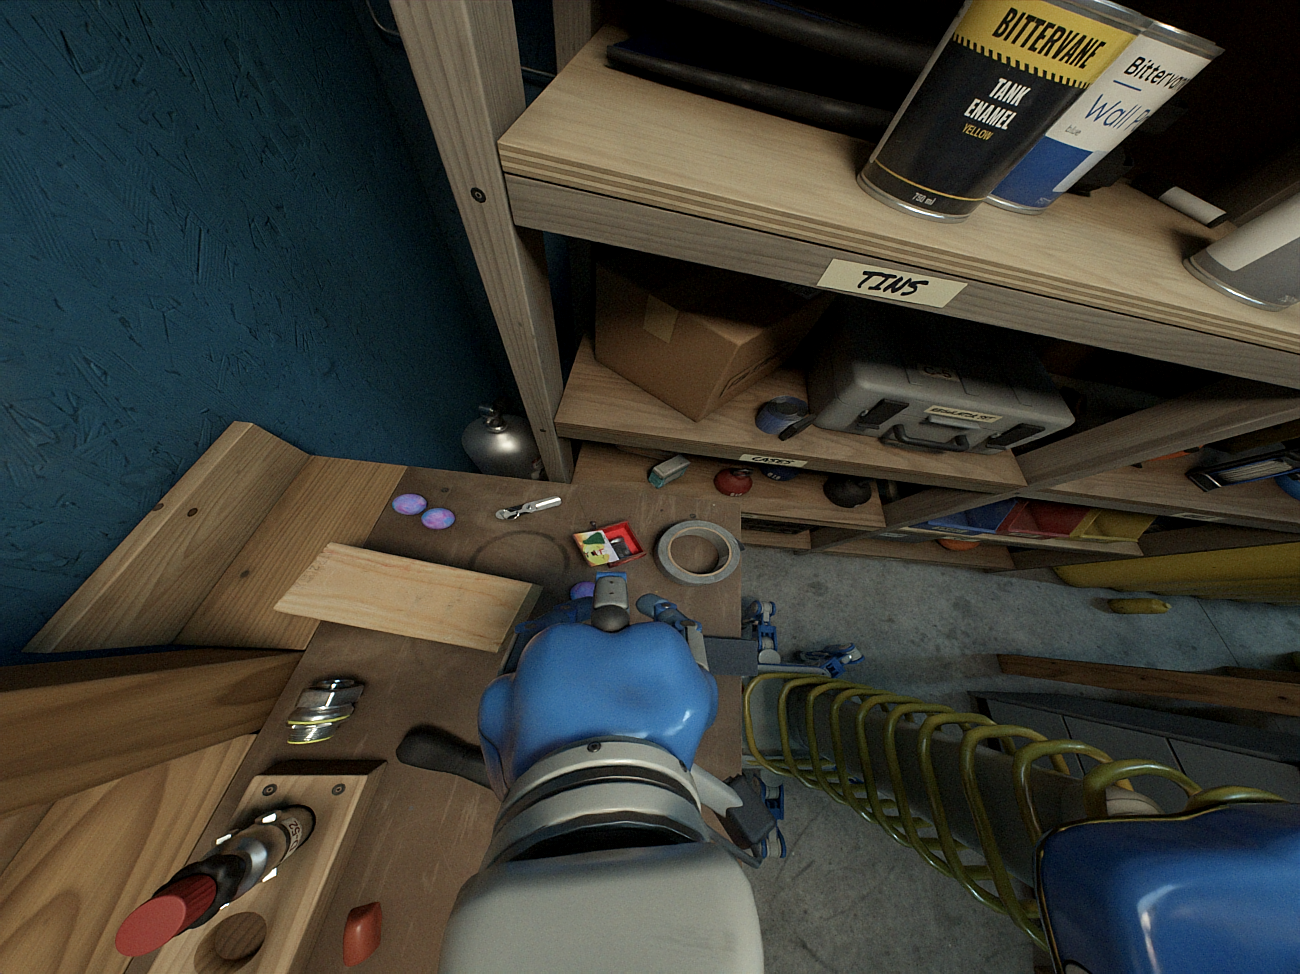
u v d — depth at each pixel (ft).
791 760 2.585
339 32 1.438
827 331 2.182
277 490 1.480
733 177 0.881
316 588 1.116
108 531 1.058
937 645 4.672
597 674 0.433
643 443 2.030
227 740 1.050
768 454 2.062
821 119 1.168
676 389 1.870
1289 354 1.160
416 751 1.107
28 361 0.862
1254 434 2.729
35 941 0.889
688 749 0.410
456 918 0.217
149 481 1.128
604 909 0.219
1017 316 1.085
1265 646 5.670
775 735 3.058
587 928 0.210
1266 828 0.901
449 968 0.196
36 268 0.848
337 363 1.737
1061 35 0.668
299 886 0.929
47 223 0.851
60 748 0.705
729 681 1.460
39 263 0.851
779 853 2.755
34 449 0.896
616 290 1.572
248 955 0.894
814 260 0.957
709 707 0.468
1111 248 1.151
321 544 1.433
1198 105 1.473
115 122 0.922
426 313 2.345
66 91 0.841
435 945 0.998
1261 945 0.701
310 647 1.267
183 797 1.046
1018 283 0.981
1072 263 1.020
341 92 1.494
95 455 1.002
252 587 1.323
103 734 0.766
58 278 0.882
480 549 1.534
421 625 1.120
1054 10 0.648
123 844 0.985
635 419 1.950
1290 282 1.051
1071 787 1.387
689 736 0.418
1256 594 5.324
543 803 0.300
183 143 1.054
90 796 1.016
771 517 3.284
